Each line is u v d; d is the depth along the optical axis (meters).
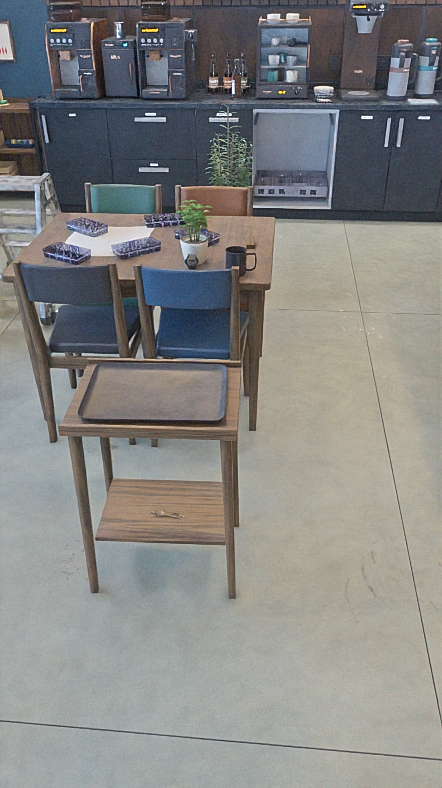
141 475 2.656
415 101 4.744
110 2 5.067
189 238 2.619
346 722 1.784
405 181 4.986
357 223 5.200
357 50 4.911
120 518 2.123
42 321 3.713
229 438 1.742
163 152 5.032
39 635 2.025
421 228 5.088
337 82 5.245
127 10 5.096
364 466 2.690
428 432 2.880
